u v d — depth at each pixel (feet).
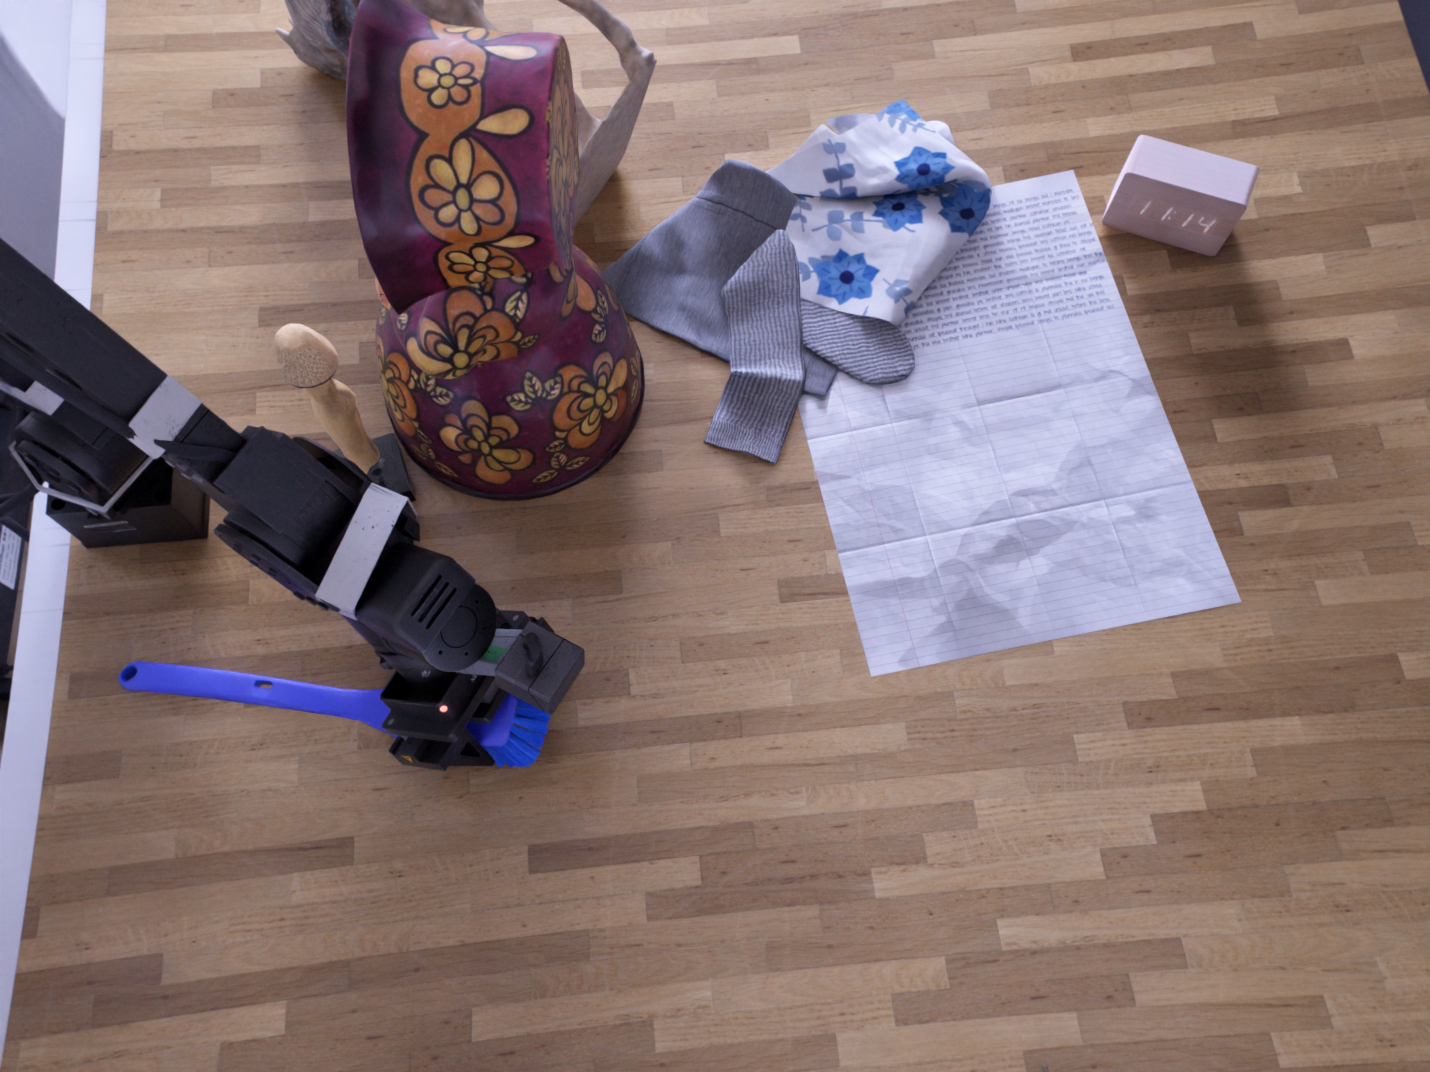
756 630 3.255
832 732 3.154
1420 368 3.540
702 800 3.090
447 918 2.989
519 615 2.924
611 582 3.305
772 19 4.014
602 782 3.107
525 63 2.461
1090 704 3.183
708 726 3.159
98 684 3.204
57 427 2.796
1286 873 3.034
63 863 3.044
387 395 3.283
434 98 2.440
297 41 3.848
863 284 3.614
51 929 2.990
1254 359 3.555
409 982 2.937
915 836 3.059
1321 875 3.034
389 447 3.377
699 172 3.801
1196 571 3.317
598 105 3.891
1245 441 3.460
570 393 3.132
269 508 2.426
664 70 3.941
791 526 3.366
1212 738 3.153
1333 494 3.400
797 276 3.599
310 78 3.918
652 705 3.180
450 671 2.562
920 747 3.140
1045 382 3.530
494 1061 2.875
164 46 3.953
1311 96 3.885
